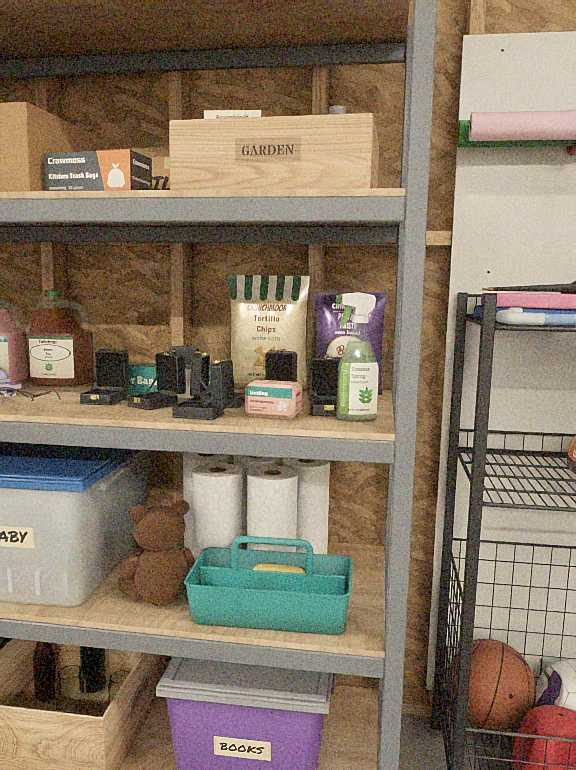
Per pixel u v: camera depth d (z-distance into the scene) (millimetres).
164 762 1589
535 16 1665
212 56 1672
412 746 1799
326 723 1744
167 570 1417
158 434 1287
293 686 1403
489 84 1616
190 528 1715
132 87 1857
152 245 1912
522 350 1705
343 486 1947
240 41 1614
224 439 1266
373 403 1327
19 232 1831
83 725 1463
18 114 1332
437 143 1752
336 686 1909
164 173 1521
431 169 1765
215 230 1743
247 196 1189
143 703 1722
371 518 1949
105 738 1467
